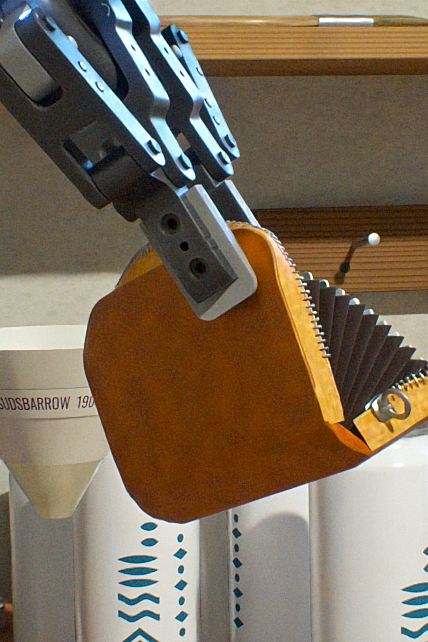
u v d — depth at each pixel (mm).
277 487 578
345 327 573
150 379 597
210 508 605
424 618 840
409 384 567
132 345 601
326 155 1272
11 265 1222
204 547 1021
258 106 1256
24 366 794
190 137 581
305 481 570
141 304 593
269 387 555
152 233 548
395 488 830
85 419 816
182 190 550
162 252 547
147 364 597
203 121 604
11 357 791
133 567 908
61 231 1228
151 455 605
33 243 1224
